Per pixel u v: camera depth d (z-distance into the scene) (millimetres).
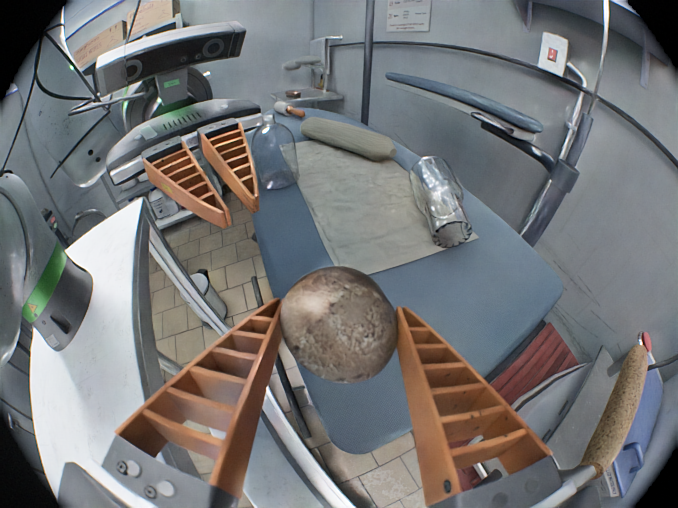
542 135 428
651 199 175
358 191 401
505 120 351
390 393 190
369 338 78
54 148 91
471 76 540
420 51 658
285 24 1180
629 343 266
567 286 485
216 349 65
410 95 835
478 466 134
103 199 1344
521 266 295
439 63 619
